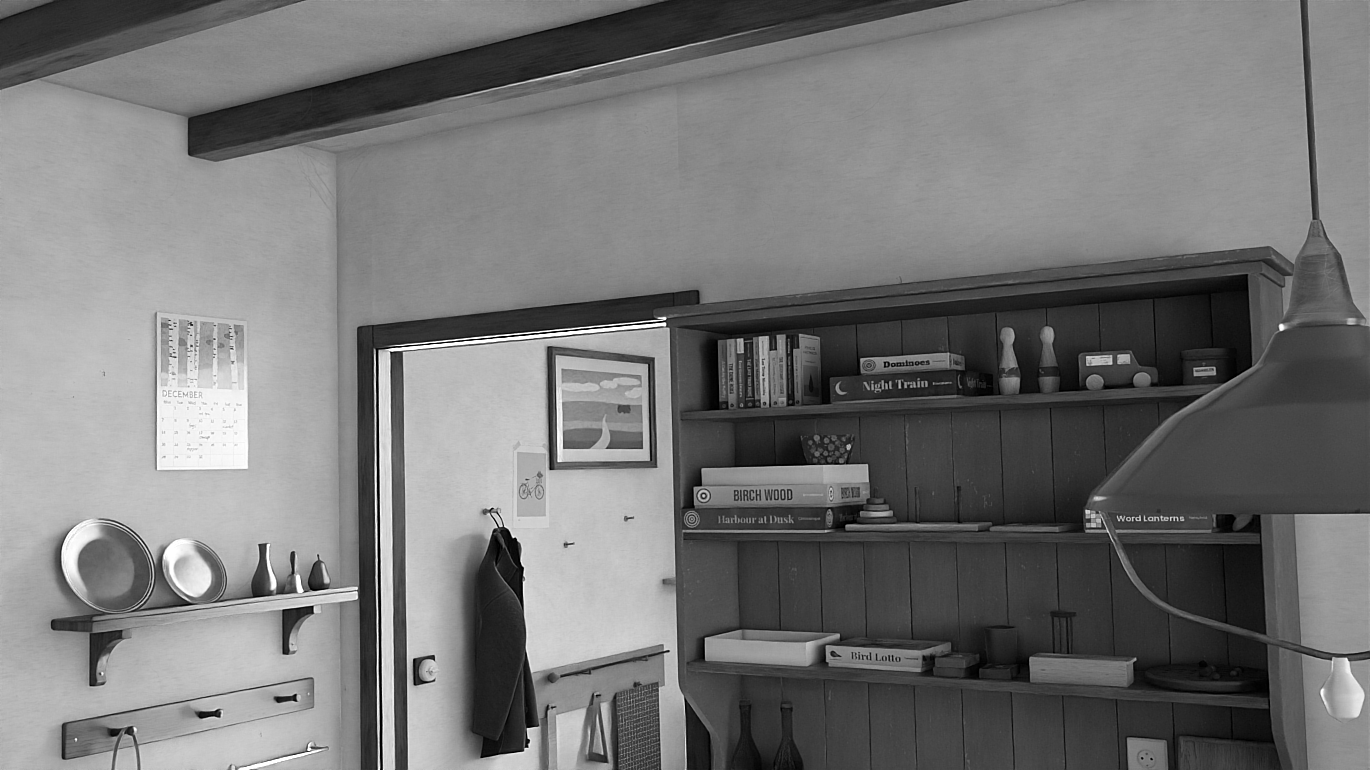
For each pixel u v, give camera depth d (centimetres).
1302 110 273.1
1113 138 293.0
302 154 408.3
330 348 413.5
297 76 338.6
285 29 303.2
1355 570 264.6
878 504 295.8
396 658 406.1
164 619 338.6
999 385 286.5
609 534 532.5
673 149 353.3
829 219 328.5
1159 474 103.1
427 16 297.1
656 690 549.4
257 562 385.5
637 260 358.0
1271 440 98.2
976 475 304.7
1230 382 109.4
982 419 304.5
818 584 324.5
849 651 298.4
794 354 310.8
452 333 389.2
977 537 278.0
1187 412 108.0
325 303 412.8
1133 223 290.0
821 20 273.0
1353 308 107.7
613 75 307.0
